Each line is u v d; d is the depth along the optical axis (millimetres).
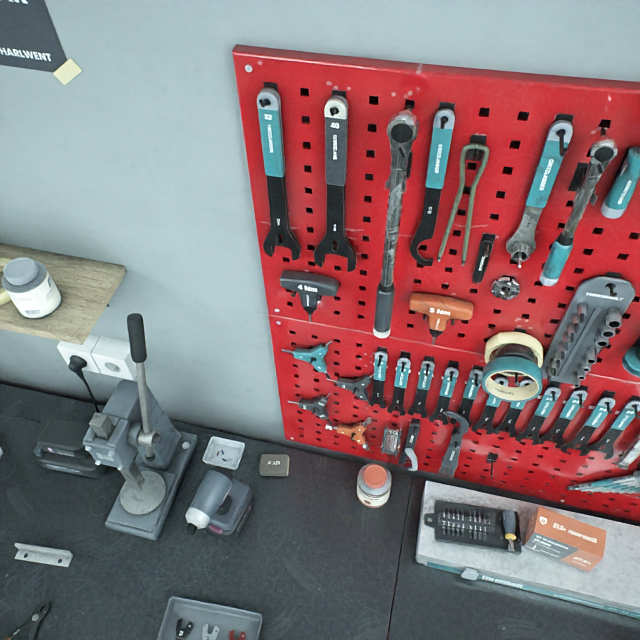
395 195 763
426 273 935
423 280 949
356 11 675
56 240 1147
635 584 1239
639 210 758
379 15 672
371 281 982
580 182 723
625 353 930
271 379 1343
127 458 1216
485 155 737
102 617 1294
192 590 1319
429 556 1281
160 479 1426
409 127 684
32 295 1029
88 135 920
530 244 825
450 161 770
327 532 1385
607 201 734
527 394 979
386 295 908
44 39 809
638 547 1282
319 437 1461
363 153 794
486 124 719
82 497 1457
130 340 1077
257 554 1360
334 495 1438
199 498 1215
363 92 727
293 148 817
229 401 1476
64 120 910
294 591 1310
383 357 1120
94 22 771
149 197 990
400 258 925
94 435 1171
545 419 1157
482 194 797
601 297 869
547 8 626
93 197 1026
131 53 791
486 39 663
